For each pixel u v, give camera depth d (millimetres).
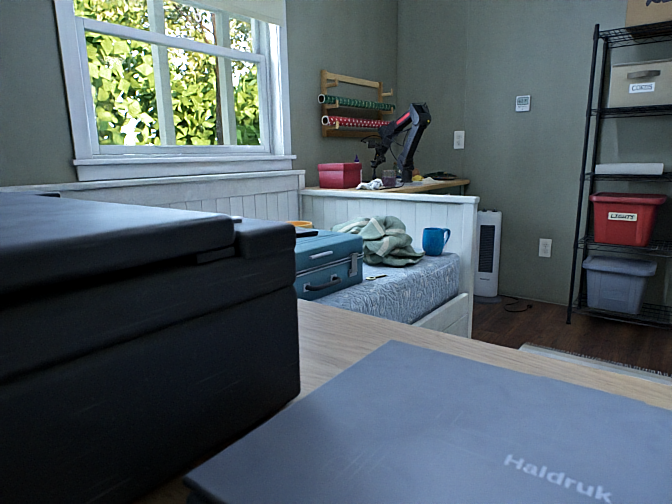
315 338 508
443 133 3107
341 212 2304
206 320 290
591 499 230
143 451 264
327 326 542
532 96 2731
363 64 2901
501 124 2868
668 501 227
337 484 243
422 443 276
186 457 289
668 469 250
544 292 2896
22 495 215
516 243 2946
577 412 306
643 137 2441
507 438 279
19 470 213
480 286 2903
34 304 215
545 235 2830
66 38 1534
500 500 230
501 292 3065
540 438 279
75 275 224
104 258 234
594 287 2460
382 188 2342
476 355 459
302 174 2435
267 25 2308
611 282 2403
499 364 439
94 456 241
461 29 2909
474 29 2861
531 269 2919
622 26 2408
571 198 2704
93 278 257
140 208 339
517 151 2839
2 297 225
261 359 332
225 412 311
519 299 2965
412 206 2056
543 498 231
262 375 335
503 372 362
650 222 2257
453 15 2923
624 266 2397
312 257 1279
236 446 276
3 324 202
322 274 1340
